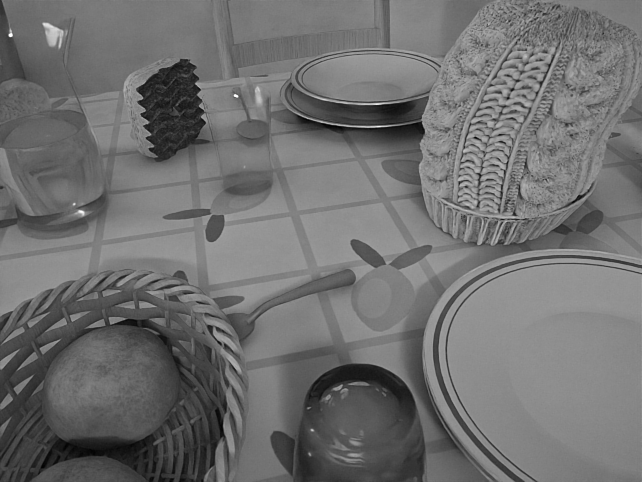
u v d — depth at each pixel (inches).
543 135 18.07
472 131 19.00
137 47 79.22
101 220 23.85
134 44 78.91
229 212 24.01
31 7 73.64
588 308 17.70
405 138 29.14
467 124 18.94
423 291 19.50
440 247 21.50
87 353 14.44
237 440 11.83
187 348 17.71
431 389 14.58
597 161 20.41
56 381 14.11
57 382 14.07
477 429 13.71
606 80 17.13
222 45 44.25
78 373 13.99
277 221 23.33
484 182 19.54
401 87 33.11
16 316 15.16
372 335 17.89
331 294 19.54
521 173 19.21
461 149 19.57
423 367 15.57
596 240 21.52
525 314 17.50
